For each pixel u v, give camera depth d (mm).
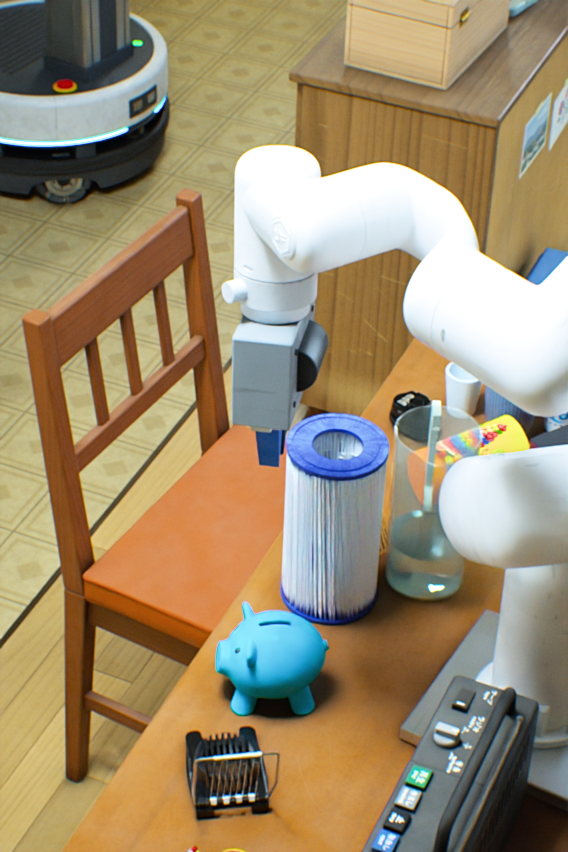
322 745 1848
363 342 3229
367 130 2989
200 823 1763
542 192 3329
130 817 1767
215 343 2630
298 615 1994
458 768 1643
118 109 3932
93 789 2714
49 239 3924
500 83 2970
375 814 1779
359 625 1987
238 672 1852
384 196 1566
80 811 2680
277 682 1843
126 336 2441
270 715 1878
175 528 2522
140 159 4060
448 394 2277
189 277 2564
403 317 3164
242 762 1695
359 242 1556
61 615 3006
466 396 2263
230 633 1972
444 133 2933
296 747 1845
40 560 3111
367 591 1984
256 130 4335
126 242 3924
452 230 1493
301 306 1653
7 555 3119
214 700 1893
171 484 3282
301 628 1857
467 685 1726
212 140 4290
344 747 1846
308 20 4819
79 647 2539
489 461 1605
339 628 1983
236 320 3701
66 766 2712
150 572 2450
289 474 1909
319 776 1815
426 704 1873
